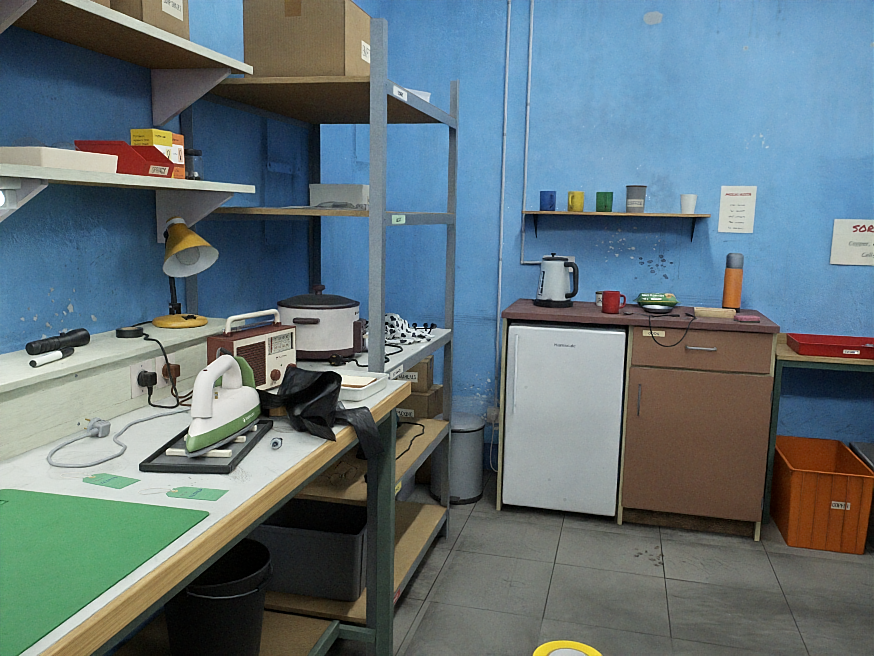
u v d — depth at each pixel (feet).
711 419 9.935
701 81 11.012
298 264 9.519
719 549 9.794
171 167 5.545
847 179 10.739
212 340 5.660
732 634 7.808
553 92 11.531
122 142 5.236
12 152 4.544
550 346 10.295
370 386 5.904
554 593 8.550
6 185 4.113
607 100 11.360
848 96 10.591
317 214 6.674
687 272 11.434
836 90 10.616
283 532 7.419
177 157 6.036
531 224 11.895
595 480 10.409
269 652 6.335
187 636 5.713
